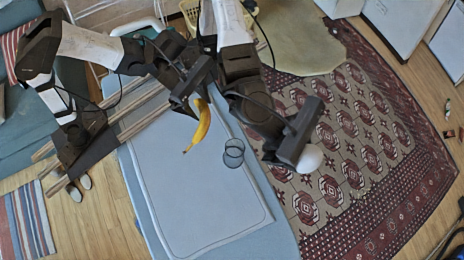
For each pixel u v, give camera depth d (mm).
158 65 617
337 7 2158
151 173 756
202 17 713
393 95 1949
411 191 1587
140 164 767
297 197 1605
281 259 653
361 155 1719
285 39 2134
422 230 1455
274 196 730
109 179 1657
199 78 596
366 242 1456
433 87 2024
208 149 789
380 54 2161
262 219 701
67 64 1435
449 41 1892
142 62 585
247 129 1804
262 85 430
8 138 1310
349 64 2075
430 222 1474
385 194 1589
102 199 1598
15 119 1359
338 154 1724
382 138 1775
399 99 1933
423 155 1708
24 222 1489
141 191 735
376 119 1845
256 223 696
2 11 1202
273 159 531
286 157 426
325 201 1588
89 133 763
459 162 1672
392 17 1980
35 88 491
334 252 1443
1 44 1308
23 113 1377
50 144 772
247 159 776
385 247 1428
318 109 443
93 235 1494
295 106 1883
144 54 593
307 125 433
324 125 1818
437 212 1501
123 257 1445
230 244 674
